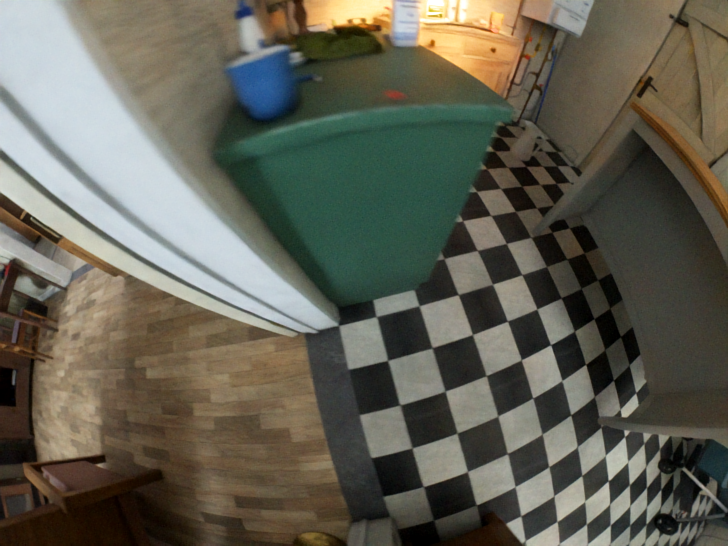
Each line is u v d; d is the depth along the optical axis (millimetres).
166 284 288
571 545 363
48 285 793
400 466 694
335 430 759
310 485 643
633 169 600
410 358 892
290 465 678
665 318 531
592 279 1035
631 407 681
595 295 991
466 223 1183
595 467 575
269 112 207
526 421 747
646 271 637
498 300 995
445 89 259
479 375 852
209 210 205
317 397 817
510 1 738
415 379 854
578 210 941
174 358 839
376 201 400
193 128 170
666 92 460
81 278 1016
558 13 598
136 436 599
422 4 808
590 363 831
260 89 175
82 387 621
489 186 1316
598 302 971
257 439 718
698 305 362
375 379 855
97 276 1031
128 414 646
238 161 240
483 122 279
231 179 262
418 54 355
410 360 888
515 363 867
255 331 929
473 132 295
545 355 871
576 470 593
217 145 209
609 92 867
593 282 1028
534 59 1172
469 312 974
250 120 230
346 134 259
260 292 436
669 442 487
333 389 834
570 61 1027
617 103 850
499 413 775
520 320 950
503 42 809
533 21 801
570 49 955
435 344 915
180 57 120
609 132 1043
